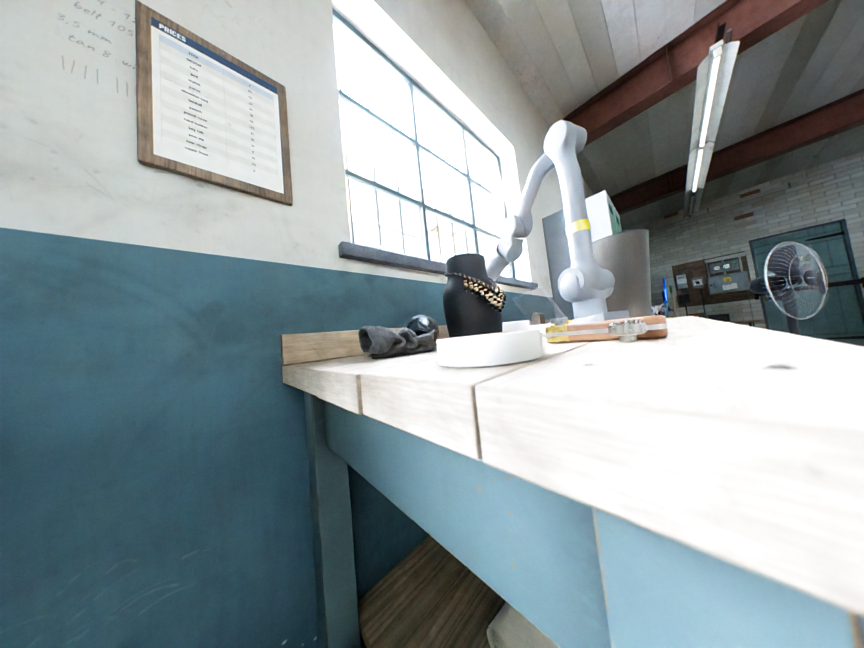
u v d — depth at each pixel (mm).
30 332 342
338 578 501
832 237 3549
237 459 479
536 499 162
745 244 4143
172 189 461
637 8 1553
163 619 393
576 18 1571
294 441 551
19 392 331
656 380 95
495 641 444
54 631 328
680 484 67
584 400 84
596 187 3586
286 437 541
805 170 3697
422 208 1124
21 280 342
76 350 366
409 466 277
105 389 381
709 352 144
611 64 1877
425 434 154
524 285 1469
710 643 88
